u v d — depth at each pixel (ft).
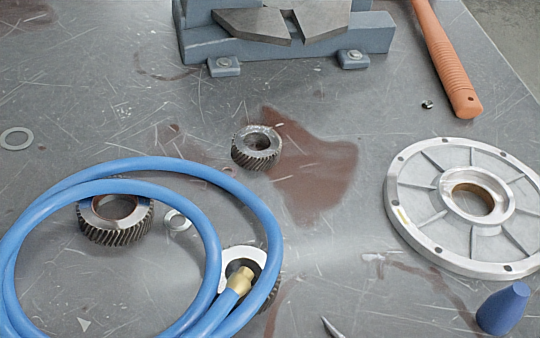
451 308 1.863
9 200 1.964
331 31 2.450
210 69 2.452
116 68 2.457
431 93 2.557
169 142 2.210
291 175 2.161
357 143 2.308
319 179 2.162
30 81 2.352
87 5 2.725
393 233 2.035
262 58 2.575
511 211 2.047
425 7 2.824
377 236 2.019
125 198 2.000
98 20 2.659
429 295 1.886
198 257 1.891
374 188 2.162
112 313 1.736
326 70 2.590
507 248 1.997
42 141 2.150
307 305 1.817
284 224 2.012
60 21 2.626
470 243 1.990
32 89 2.323
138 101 2.340
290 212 2.048
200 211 1.858
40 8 2.671
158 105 2.336
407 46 2.768
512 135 2.429
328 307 1.820
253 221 2.007
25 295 1.747
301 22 2.460
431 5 3.022
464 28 2.913
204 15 2.476
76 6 2.711
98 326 1.706
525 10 8.524
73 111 2.266
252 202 1.974
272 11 2.492
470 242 1.993
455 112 2.441
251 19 2.438
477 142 2.309
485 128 2.441
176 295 1.795
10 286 1.713
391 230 2.042
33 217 1.801
